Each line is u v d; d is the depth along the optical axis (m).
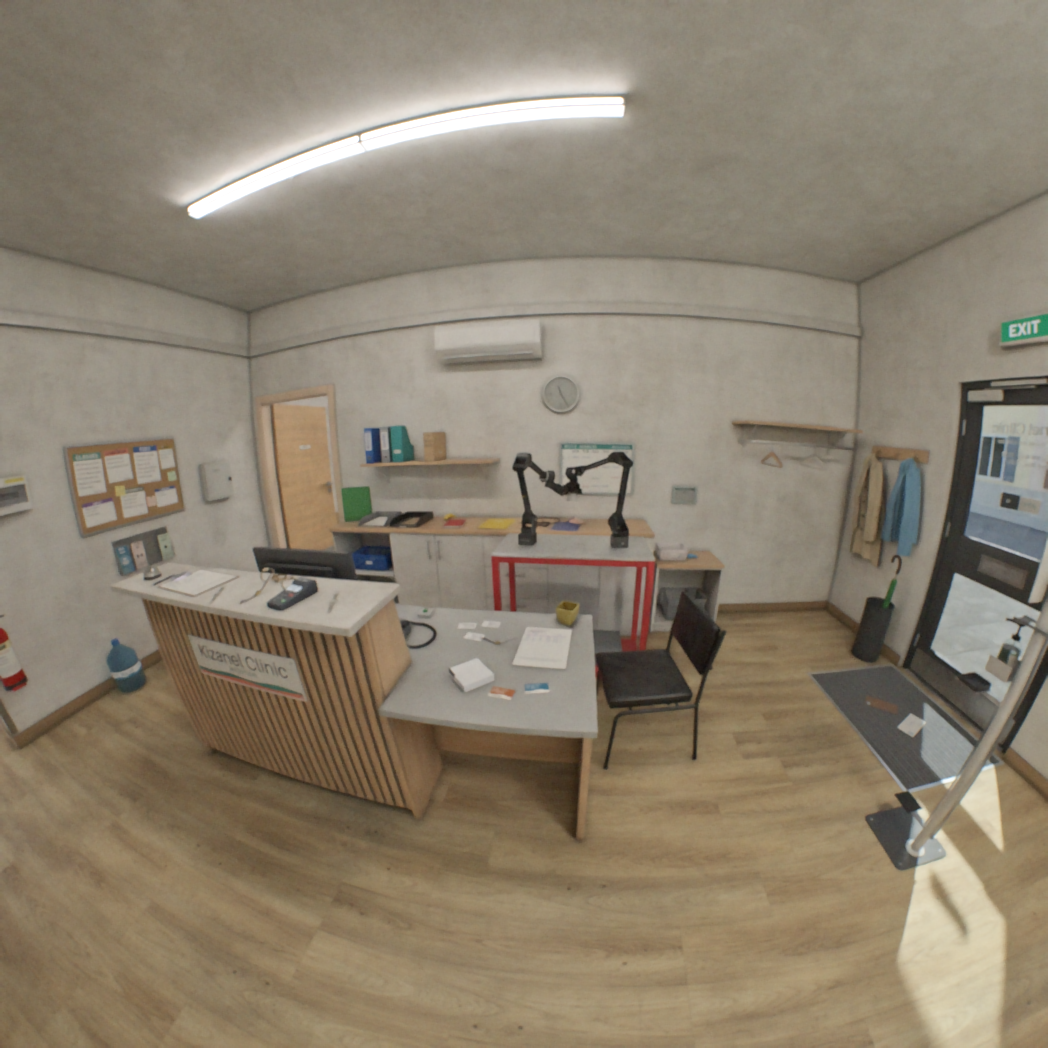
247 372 3.074
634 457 2.967
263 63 0.648
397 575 2.939
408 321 2.824
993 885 0.609
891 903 0.737
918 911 0.668
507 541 2.344
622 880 1.076
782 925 0.800
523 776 1.604
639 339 2.725
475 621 1.714
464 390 2.970
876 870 0.878
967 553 1.608
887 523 2.193
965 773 0.780
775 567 3.061
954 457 1.693
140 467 2.052
